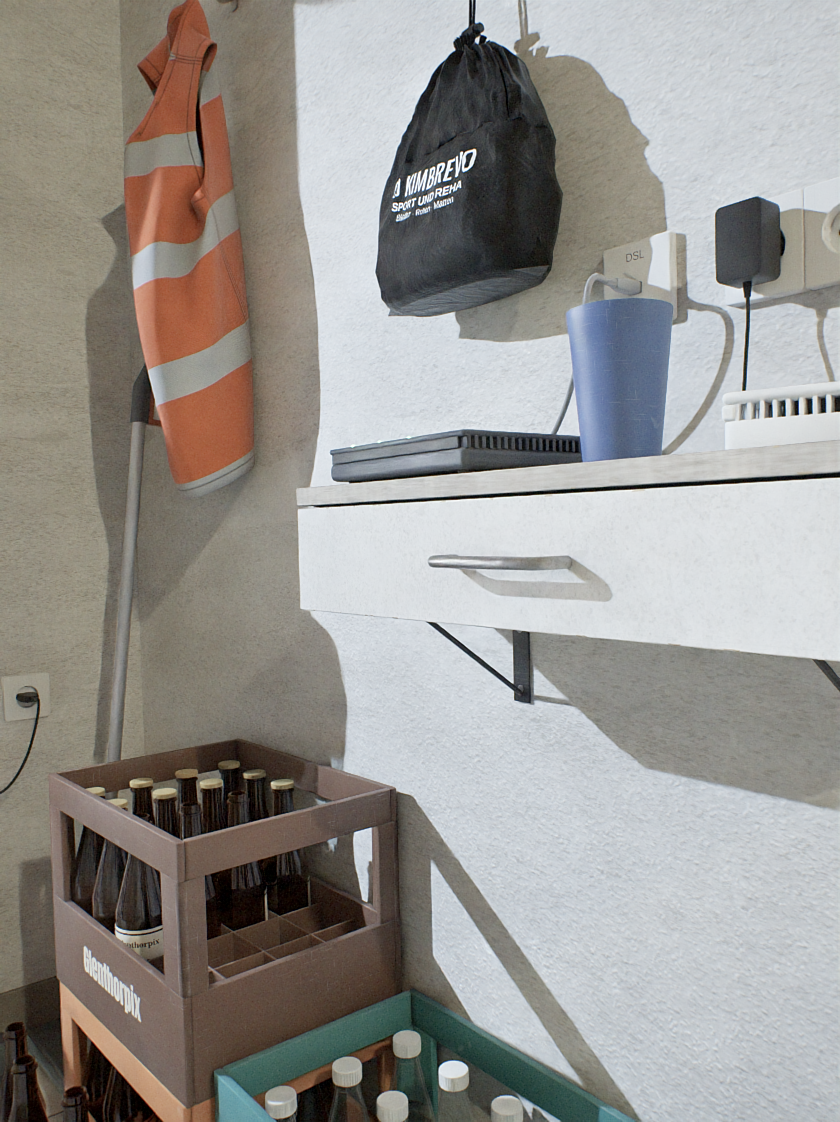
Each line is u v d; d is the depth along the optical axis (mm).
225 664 1538
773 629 540
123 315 1776
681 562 587
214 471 1356
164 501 1694
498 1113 940
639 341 667
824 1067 758
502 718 1035
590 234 909
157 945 1136
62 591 1710
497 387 1018
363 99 1181
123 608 1556
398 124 1129
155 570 1738
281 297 1353
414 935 1176
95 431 1745
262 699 1448
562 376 945
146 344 1306
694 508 578
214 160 1349
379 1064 1203
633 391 671
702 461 572
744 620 555
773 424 580
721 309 802
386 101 1145
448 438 759
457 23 1041
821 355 735
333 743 1299
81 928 1201
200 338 1308
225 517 1515
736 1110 824
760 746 792
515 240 868
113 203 1759
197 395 1317
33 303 1668
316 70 1259
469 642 1071
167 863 992
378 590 835
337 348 1250
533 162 877
